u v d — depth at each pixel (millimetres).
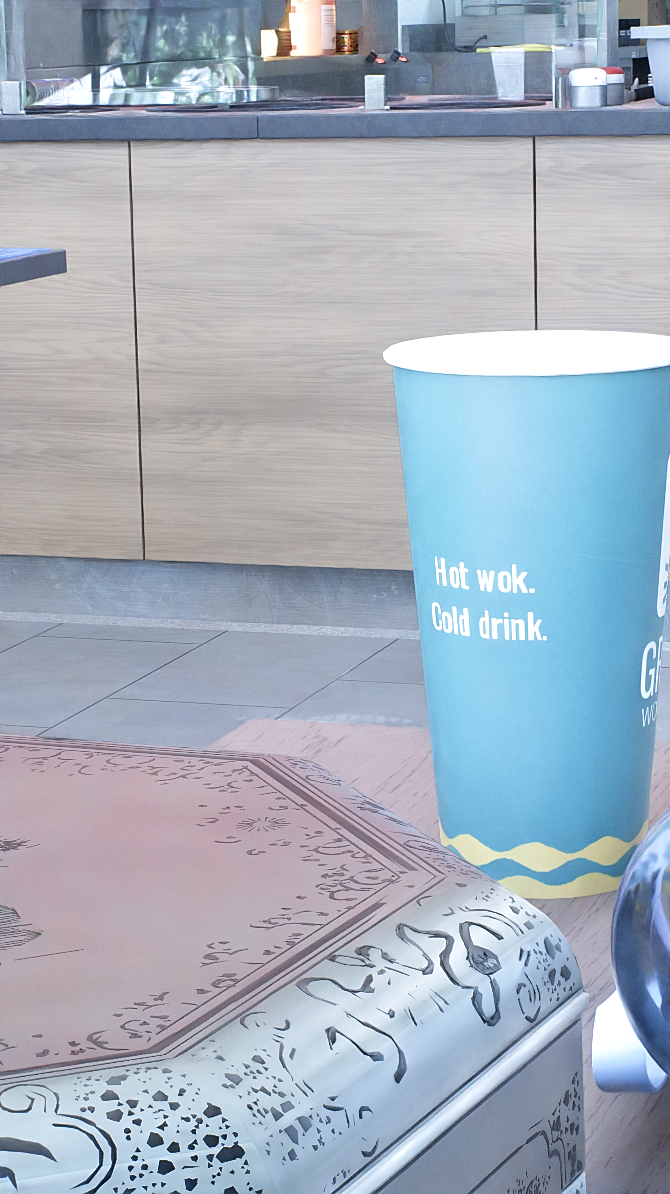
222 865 454
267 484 5027
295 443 4997
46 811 490
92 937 420
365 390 4939
